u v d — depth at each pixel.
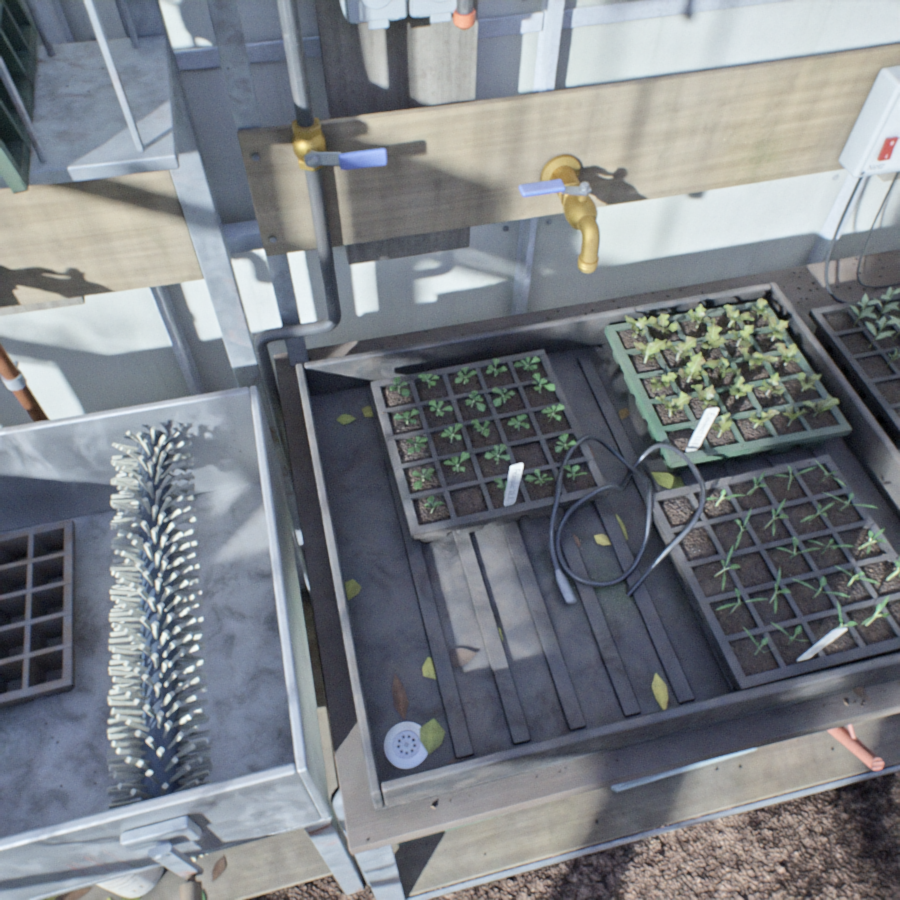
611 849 1.582
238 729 1.093
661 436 1.111
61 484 1.217
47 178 0.712
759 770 1.412
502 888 1.543
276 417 1.301
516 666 0.967
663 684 0.954
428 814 0.875
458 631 0.993
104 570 1.234
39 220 0.989
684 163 1.120
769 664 0.918
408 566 1.046
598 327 1.253
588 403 1.217
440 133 0.989
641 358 1.204
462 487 1.055
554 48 1.123
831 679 0.897
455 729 0.916
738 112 1.075
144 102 0.772
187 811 0.853
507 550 1.062
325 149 0.946
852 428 1.153
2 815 1.027
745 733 0.932
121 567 1.044
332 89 1.030
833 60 1.048
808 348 1.218
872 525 1.029
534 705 0.939
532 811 1.366
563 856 1.342
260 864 1.371
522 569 1.040
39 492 1.220
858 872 1.570
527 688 0.951
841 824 1.620
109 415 1.127
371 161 0.929
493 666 0.961
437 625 0.992
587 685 0.954
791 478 1.047
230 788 0.833
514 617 1.005
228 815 0.903
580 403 1.217
